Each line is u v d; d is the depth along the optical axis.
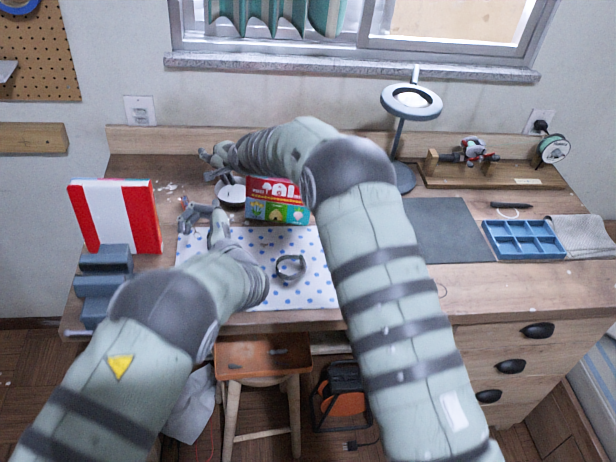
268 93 1.310
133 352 0.399
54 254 1.634
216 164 0.995
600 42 1.323
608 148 1.610
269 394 1.812
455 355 0.429
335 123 1.406
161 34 1.161
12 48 1.115
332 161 0.482
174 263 1.094
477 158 1.352
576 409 1.538
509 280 1.168
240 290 0.566
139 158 1.357
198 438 1.666
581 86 1.419
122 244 1.002
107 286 0.882
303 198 0.518
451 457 0.392
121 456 0.371
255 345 1.276
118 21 1.126
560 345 1.333
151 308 0.419
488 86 1.381
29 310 1.825
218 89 1.283
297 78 1.289
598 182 1.721
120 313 0.423
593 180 1.710
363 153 0.485
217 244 0.866
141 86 1.249
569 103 1.458
